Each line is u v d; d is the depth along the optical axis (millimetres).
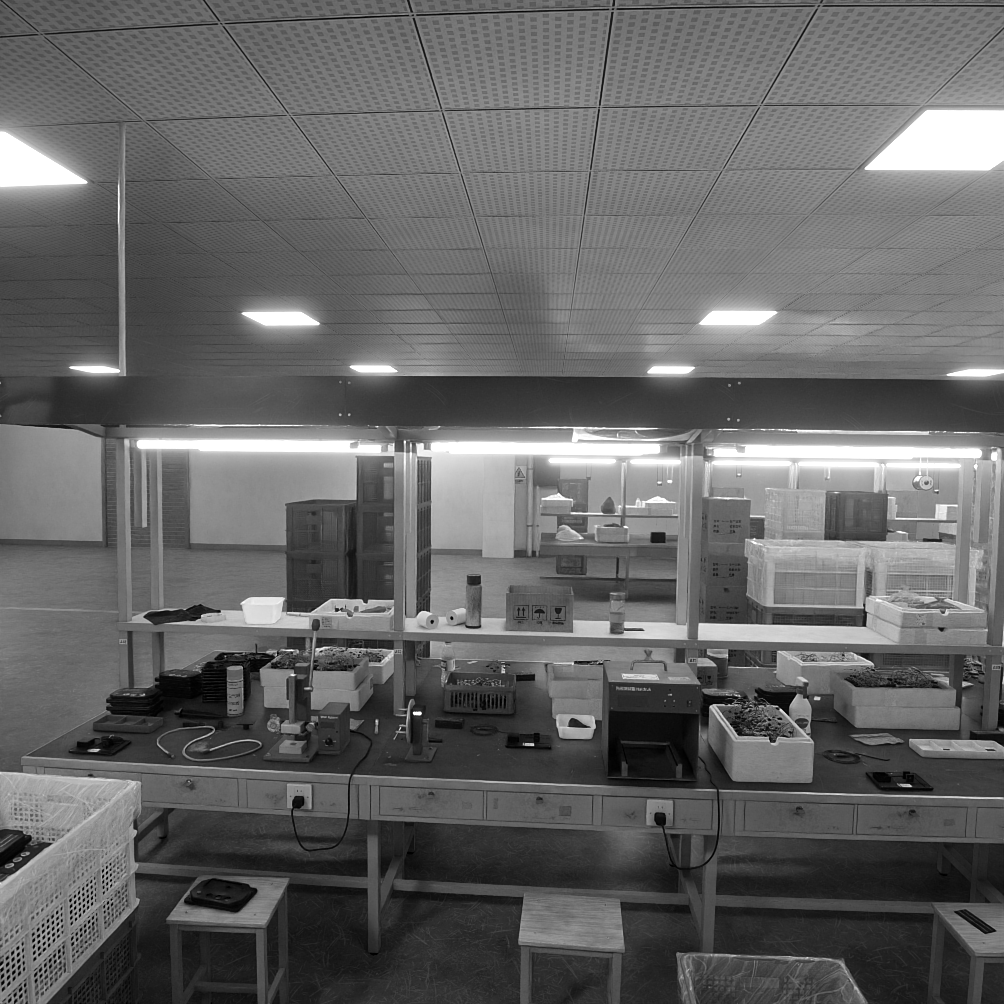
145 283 5479
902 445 2676
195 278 5325
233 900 2151
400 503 2953
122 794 2070
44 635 7274
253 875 2871
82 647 6839
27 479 14842
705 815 2330
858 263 4707
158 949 2605
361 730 2823
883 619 3006
